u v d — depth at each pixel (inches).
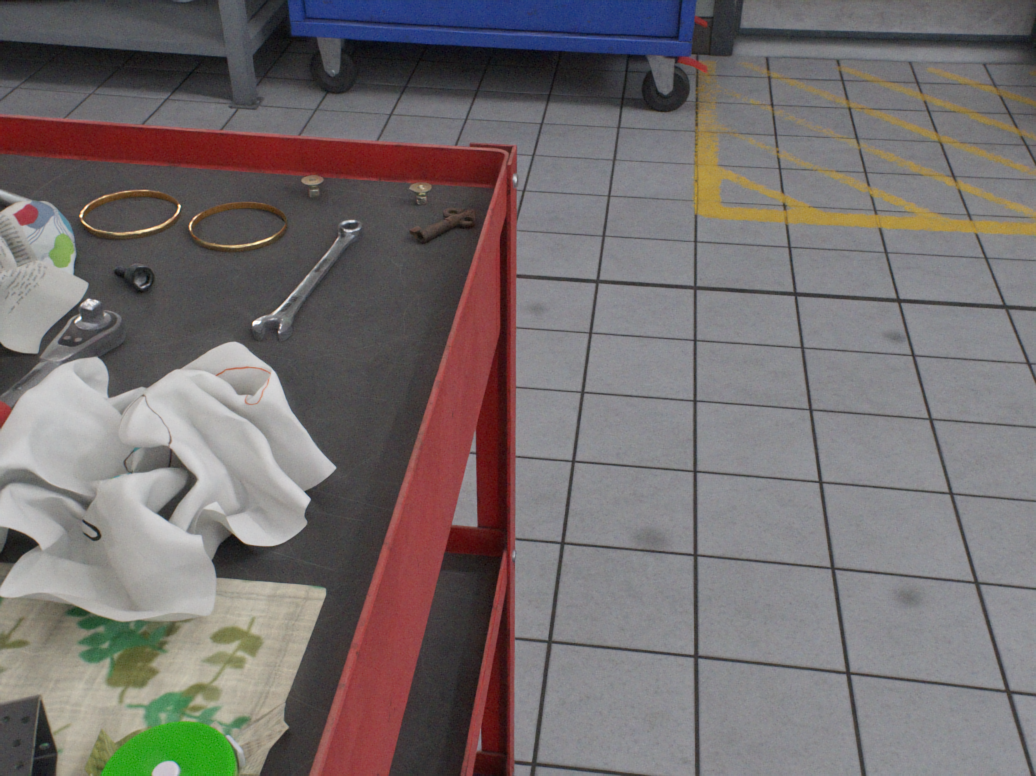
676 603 66.71
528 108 124.44
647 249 100.00
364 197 34.59
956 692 62.13
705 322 90.71
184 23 124.82
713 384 84.05
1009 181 110.85
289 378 27.10
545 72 132.78
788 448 78.21
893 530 71.95
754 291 94.63
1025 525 72.58
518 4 117.84
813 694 61.76
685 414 81.11
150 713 19.42
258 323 28.49
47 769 18.49
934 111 124.31
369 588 20.14
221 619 21.05
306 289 29.88
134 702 19.61
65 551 21.74
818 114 123.60
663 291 94.41
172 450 22.30
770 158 114.89
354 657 18.88
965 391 83.76
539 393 82.88
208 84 128.18
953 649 64.48
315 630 20.90
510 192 34.09
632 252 99.55
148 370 27.30
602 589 67.50
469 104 125.12
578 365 85.77
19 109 121.50
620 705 60.91
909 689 62.19
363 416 25.96
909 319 91.37
